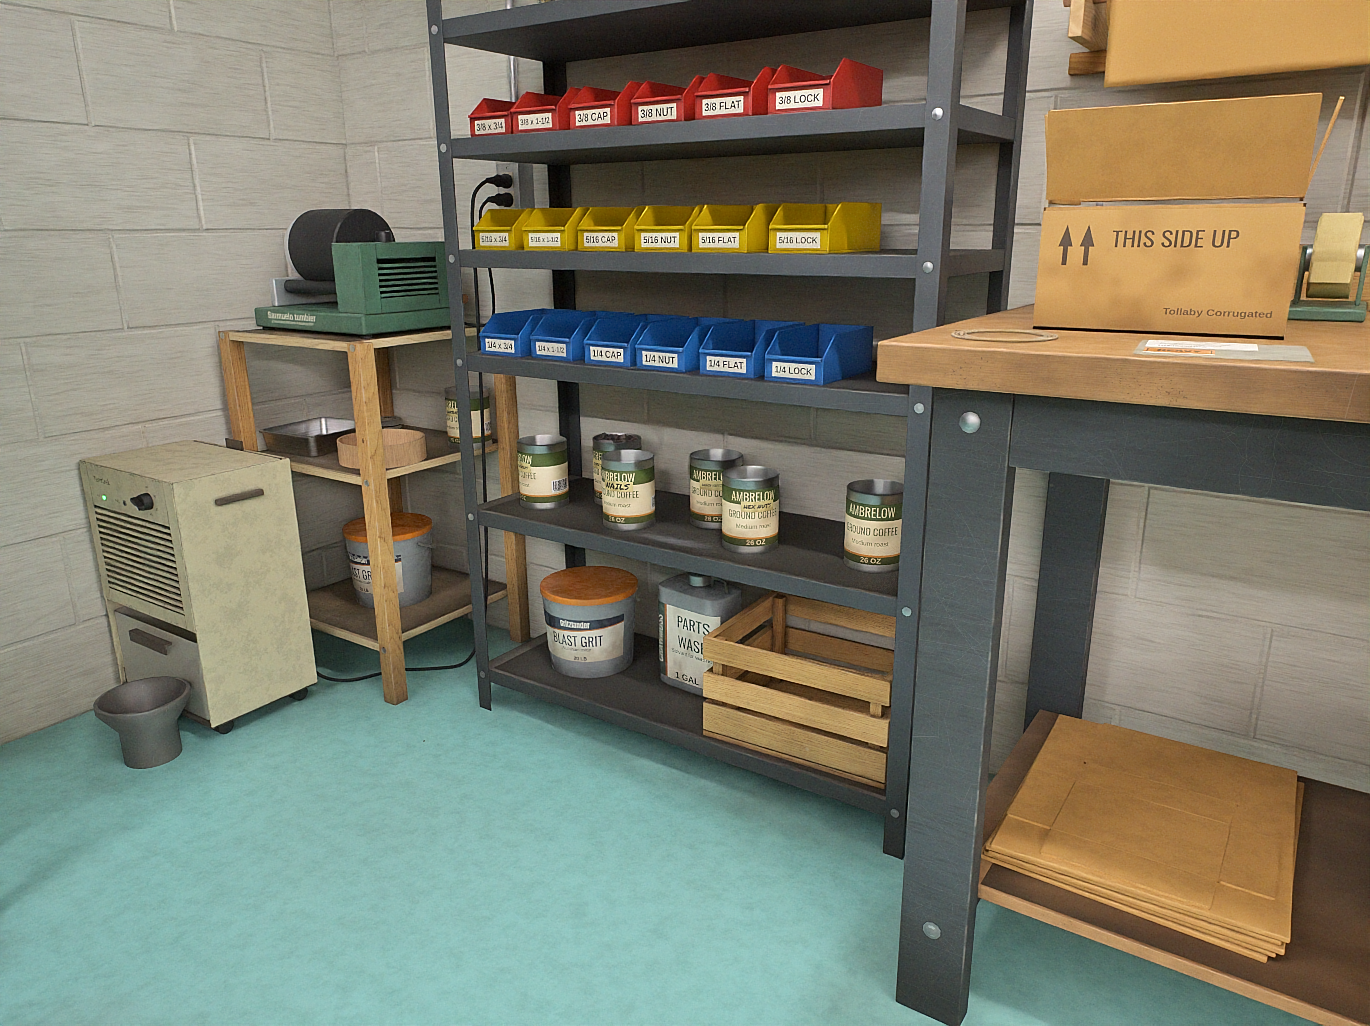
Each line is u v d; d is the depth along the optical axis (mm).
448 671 2339
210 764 1943
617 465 1841
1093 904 1228
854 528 1638
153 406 2169
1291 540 1504
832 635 2010
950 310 1712
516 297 2271
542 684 2047
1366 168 1346
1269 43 1236
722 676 1790
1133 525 1628
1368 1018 1052
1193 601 1604
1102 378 949
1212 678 1617
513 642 2499
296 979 1387
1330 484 908
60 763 1952
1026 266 1624
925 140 1331
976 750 1176
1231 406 893
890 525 1617
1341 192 1369
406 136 2343
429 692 2234
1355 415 842
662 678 2051
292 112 2336
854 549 1647
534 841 1691
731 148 1667
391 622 2125
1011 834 1311
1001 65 1572
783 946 1442
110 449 2107
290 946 1450
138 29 2030
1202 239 1062
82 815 1778
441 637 2533
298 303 2270
